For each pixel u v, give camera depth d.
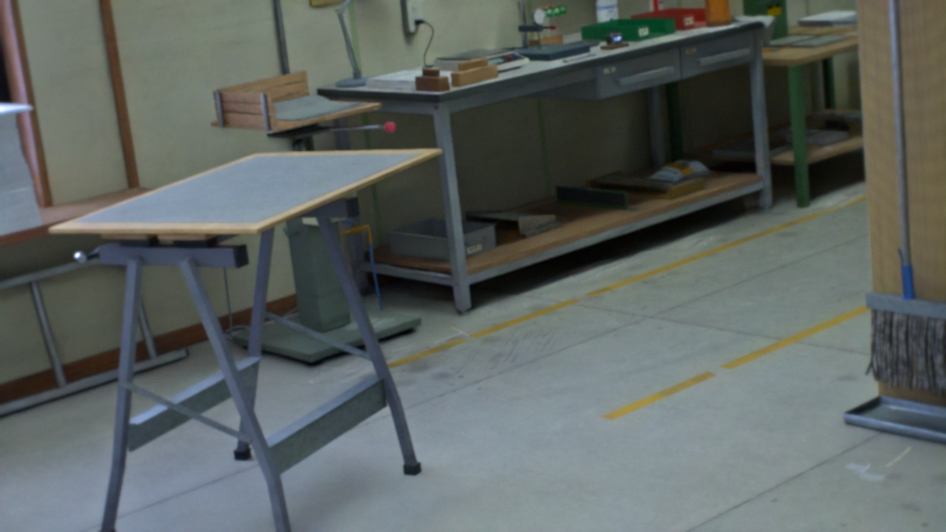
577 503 4.218
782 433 4.541
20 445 5.151
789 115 8.192
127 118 5.771
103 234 4.040
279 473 4.072
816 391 4.841
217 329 3.981
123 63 5.764
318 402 5.245
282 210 3.985
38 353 5.667
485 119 6.887
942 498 4.003
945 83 4.286
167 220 4.019
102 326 5.817
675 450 4.504
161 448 4.979
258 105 5.502
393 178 6.600
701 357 5.268
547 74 6.122
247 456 4.798
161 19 5.843
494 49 6.359
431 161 6.720
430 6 6.633
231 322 6.023
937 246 4.420
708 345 5.382
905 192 4.350
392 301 6.349
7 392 5.593
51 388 5.699
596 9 7.118
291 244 5.835
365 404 4.404
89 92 5.690
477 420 4.916
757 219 7.006
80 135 5.685
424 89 5.898
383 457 4.697
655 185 6.876
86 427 5.254
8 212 5.262
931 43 4.288
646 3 7.444
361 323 4.469
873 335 4.513
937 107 4.320
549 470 4.461
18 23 5.495
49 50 5.577
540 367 5.348
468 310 6.107
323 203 4.061
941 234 4.402
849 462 4.287
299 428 4.150
